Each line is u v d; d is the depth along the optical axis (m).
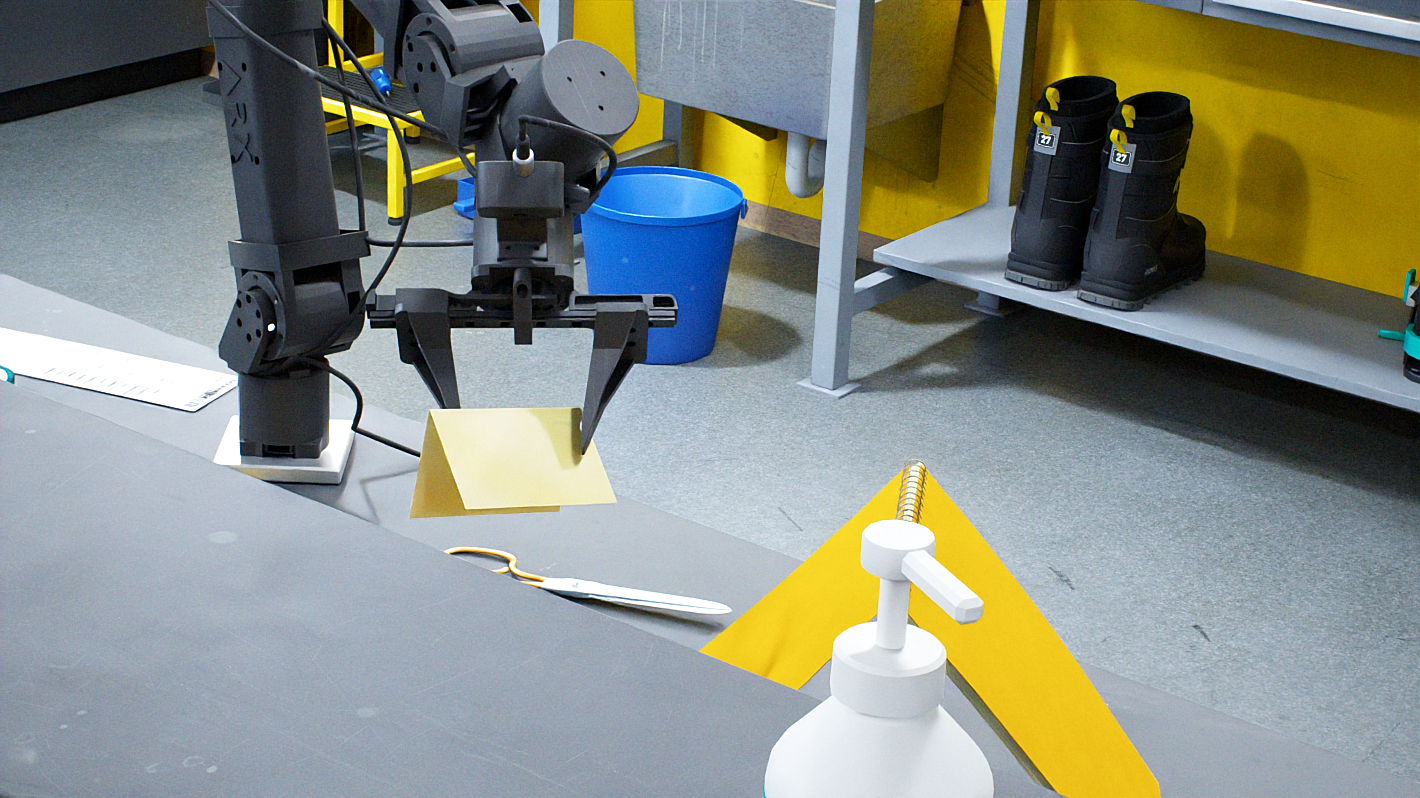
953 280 4.306
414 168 5.340
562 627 1.071
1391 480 4.099
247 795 0.939
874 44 4.424
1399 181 4.272
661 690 1.026
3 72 5.370
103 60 5.573
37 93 5.532
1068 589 3.681
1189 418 4.295
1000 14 4.631
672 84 4.585
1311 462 4.150
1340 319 4.178
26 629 1.047
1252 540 3.865
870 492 3.956
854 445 4.120
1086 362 4.509
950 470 4.048
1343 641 3.576
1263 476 4.088
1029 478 4.035
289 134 1.708
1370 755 3.288
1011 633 1.345
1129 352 4.565
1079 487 4.013
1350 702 3.415
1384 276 4.332
